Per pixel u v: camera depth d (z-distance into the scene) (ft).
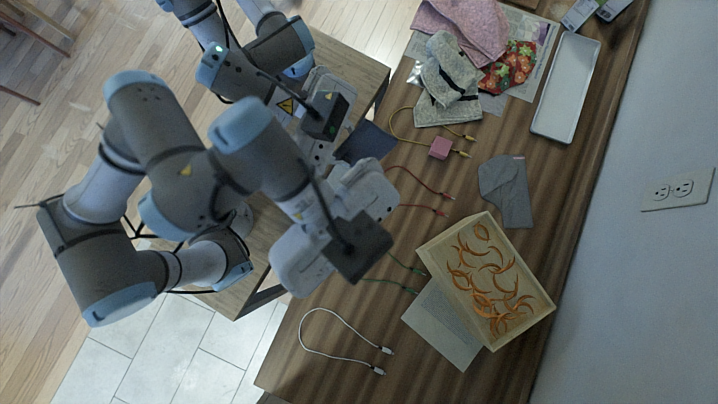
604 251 2.058
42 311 5.230
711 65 1.840
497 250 2.116
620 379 1.588
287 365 2.411
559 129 2.723
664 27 2.414
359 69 2.810
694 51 2.014
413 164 2.696
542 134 2.688
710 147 1.633
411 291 2.473
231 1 6.300
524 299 2.078
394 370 2.394
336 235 0.827
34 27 6.250
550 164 2.680
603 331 1.808
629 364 1.575
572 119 2.739
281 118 1.444
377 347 2.427
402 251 2.560
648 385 1.445
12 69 6.082
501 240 2.152
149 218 0.877
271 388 2.383
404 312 2.472
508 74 2.719
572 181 2.622
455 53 2.680
